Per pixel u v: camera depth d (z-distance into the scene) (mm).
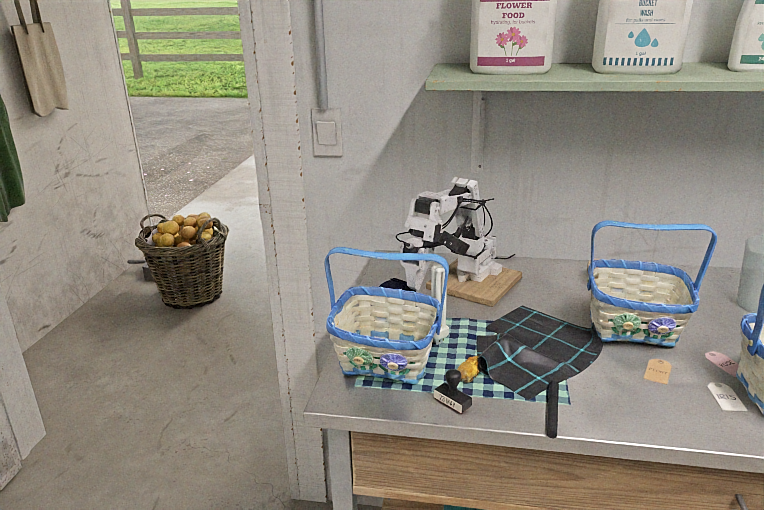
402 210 1571
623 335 1161
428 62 1413
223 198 4769
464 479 1066
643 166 1427
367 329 1179
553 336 1209
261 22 1428
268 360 2763
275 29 1429
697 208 1445
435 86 1197
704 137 1380
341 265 1665
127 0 9761
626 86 1140
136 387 2606
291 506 2007
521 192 1500
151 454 2241
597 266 1235
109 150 3435
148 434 2338
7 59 2697
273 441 2286
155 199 4782
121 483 2118
